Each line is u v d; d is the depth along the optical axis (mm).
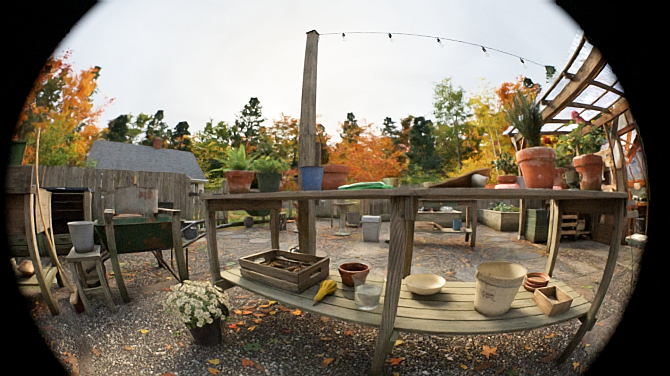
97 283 675
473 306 547
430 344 652
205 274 1536
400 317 579
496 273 572
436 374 438
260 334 799
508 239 2555
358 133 40318
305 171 642
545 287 399
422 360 549
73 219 1280
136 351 360
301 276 821
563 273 796
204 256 2127
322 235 4004
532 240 2013
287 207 19620
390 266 494
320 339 792
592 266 552
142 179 2832
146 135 23055
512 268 516
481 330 386
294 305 706
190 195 3912
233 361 549
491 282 462
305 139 1323
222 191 4761
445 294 703
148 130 22464
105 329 365
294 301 735
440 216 4116
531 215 2125
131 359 292
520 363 273
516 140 2322
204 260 1968
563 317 211
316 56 1357
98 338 263
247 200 1115
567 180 282
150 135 25762
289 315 1027
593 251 772
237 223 5230
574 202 411
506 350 408
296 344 743
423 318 549
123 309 625
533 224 2037
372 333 828
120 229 844
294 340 776
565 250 1264
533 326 279
